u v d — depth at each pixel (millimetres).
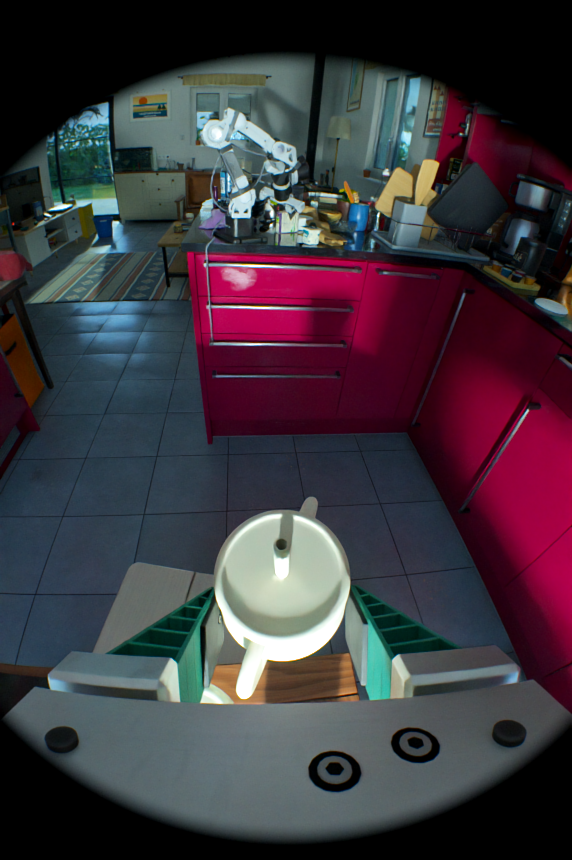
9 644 955
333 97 4519
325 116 5014
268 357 1395
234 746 53
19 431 1571
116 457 1585
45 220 3427
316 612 116
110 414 1802
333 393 1559
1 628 986
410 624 108
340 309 1247
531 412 956
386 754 50
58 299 2902
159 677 72
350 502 1497
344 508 1471
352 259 1183
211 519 1380
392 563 1298
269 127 5066
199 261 1113
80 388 1953
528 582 963
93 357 2212
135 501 1413
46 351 2240
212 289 1184
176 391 1994
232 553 128
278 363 1420
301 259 1147
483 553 1255
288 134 5169
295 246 1097
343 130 3650
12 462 1503
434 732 54
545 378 898
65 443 1621
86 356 2217
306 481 1566
